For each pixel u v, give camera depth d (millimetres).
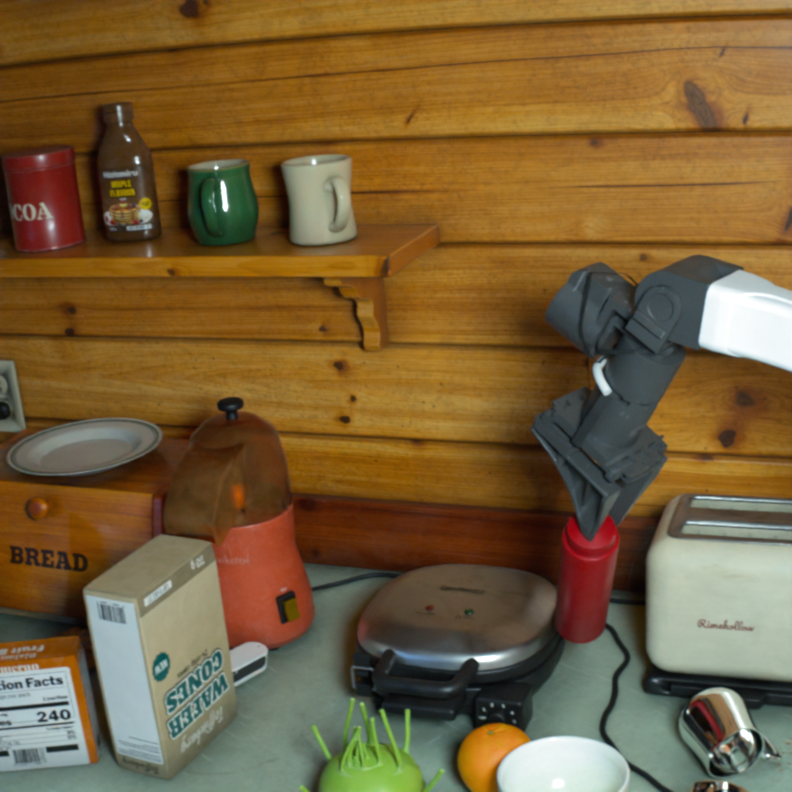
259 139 1593
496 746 1177
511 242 1523
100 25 1620
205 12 1563
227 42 1569
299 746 1324
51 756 1307
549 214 1491
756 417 1479
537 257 1513
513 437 1600
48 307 1792
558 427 1151
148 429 1721
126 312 1746
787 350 975
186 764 1301
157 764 1275
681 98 1393
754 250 1419
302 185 1449
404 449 1660
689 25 1364
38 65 1675
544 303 1529
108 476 1616
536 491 1612
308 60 1535
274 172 1600
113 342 1771
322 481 1721
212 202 1464
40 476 1635
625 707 1340
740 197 1405
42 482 1614
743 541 1274
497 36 1444
